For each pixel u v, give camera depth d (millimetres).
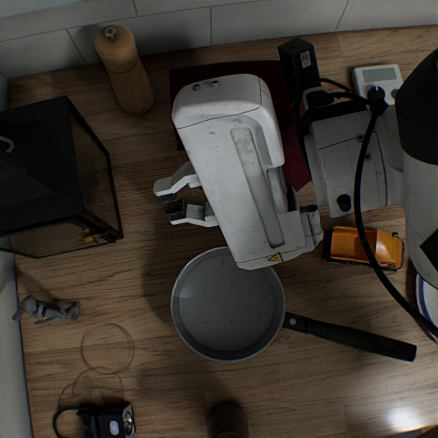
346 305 603
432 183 239
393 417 575
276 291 573
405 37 679
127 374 588
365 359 590
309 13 621
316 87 411
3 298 570
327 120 349
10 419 526
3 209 431
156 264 615
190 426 575
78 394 584
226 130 332
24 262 617
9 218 429
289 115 621
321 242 620
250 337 592
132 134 650
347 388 583
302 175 633
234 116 318
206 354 529
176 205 416
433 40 678
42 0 81
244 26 634
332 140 336
